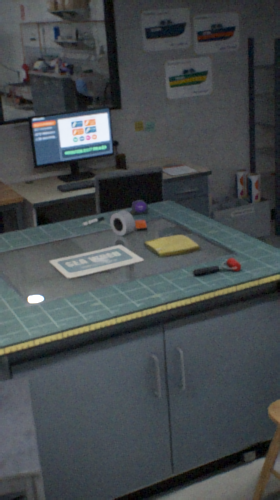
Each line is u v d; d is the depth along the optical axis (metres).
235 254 2.875
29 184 4.991
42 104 12.441
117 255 2.957
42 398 2.395
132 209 3.519
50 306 2.499
